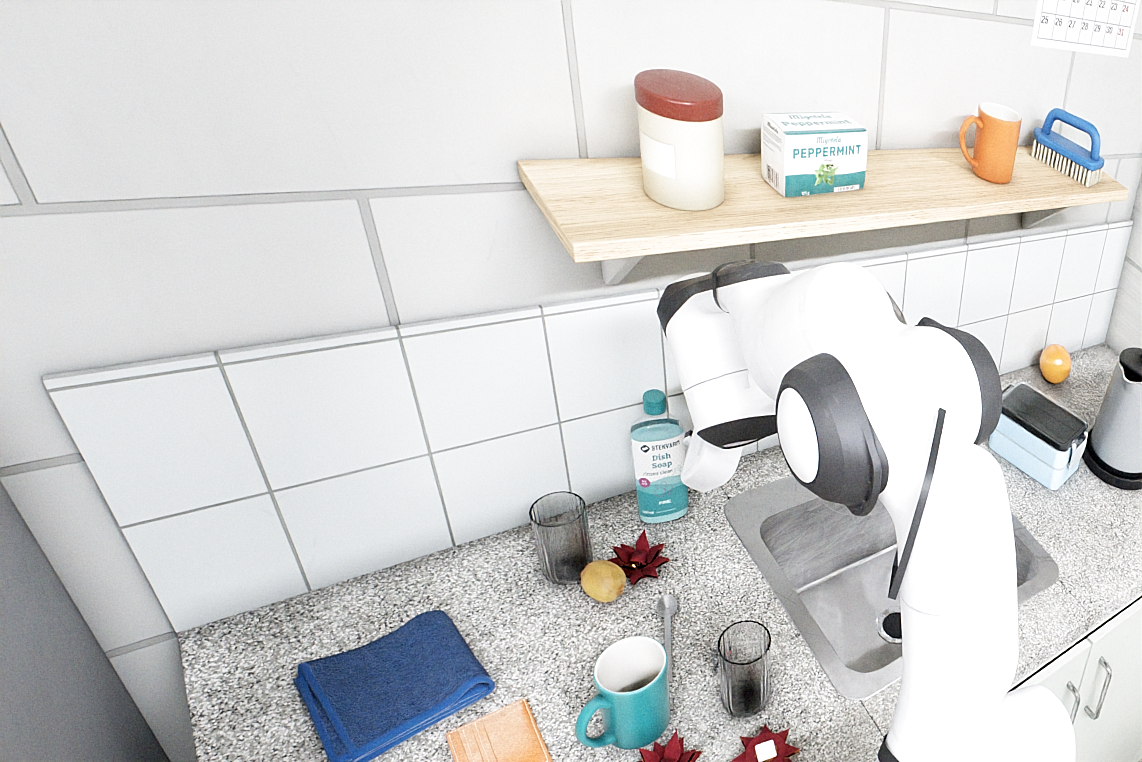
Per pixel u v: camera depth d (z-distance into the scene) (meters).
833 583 1.458
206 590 0.904
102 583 0.843
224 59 0.734
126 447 0.799
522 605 1.055
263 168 0.786
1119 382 1.579
